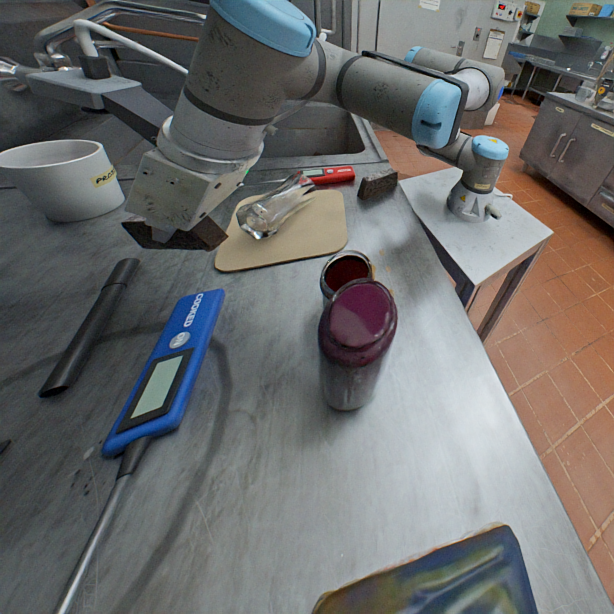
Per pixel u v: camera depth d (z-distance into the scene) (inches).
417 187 28.04
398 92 8.28
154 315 11.68
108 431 8.95
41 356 10.25
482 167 22.37
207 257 14.25
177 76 31.10
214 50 6.81
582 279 61.78
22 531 7.60
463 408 10.71
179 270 13.45
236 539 7.72
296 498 8.34
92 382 9.81
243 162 9.09
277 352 11.18
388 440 9.60
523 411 38.37
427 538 8.19
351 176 22.17
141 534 7.65
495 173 22.77
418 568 5.42
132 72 29.53
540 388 41.18
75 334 10.47
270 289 13.32
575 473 34.49
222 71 7.01
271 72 7.41
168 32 29.47
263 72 7.29
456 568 5.42
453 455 9.61
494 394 11.32
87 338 10.35
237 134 8.25
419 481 8.99
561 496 32.72
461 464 9.47
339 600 5.07
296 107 11.12
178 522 7.83
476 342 12.93
